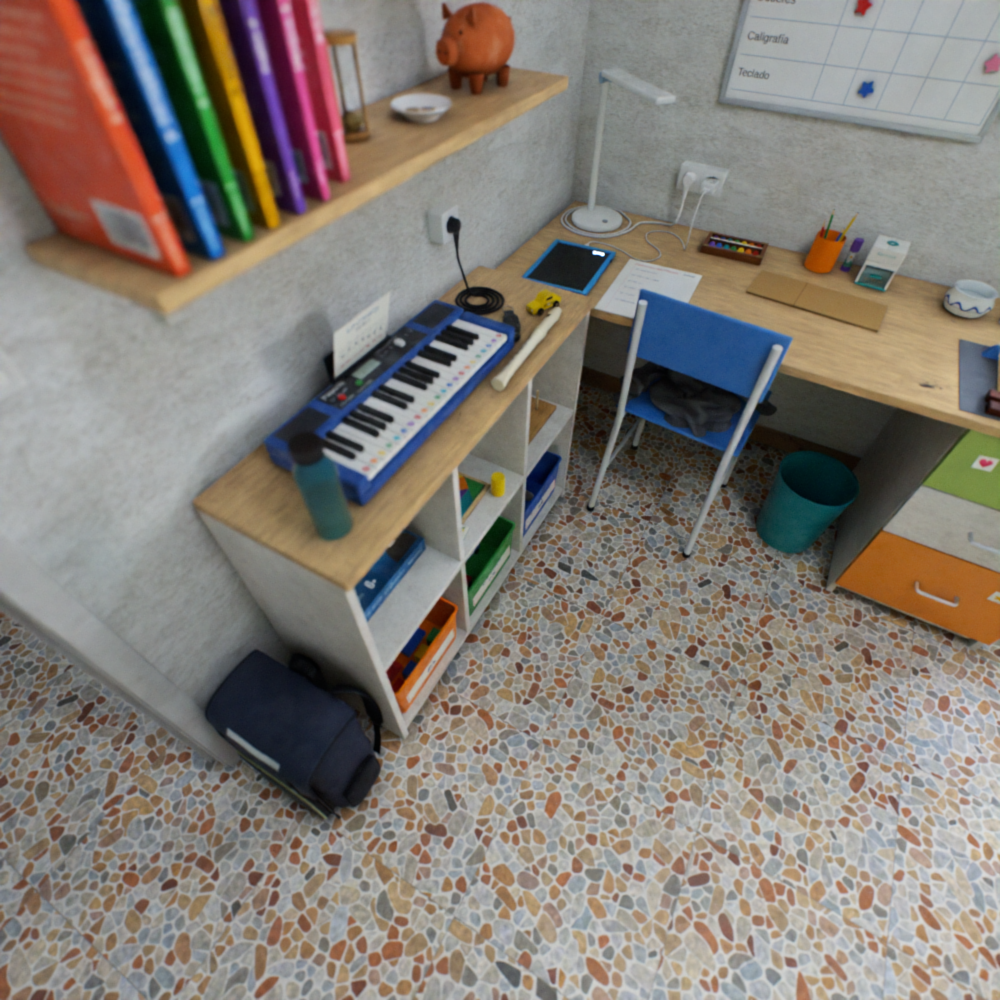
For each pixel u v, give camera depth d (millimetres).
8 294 626
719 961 1142
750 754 1405
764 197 1606
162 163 526
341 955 1143
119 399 784
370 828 1291
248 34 536
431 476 987
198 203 552
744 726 1450
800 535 1723
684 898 1210
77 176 534
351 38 742
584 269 1538
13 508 716
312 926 1173
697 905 1203
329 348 1122
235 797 1331
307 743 1068
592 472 2037
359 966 1132
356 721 1165
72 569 818
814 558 1797
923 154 1377
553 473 1785
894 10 1234
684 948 1155
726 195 1650
